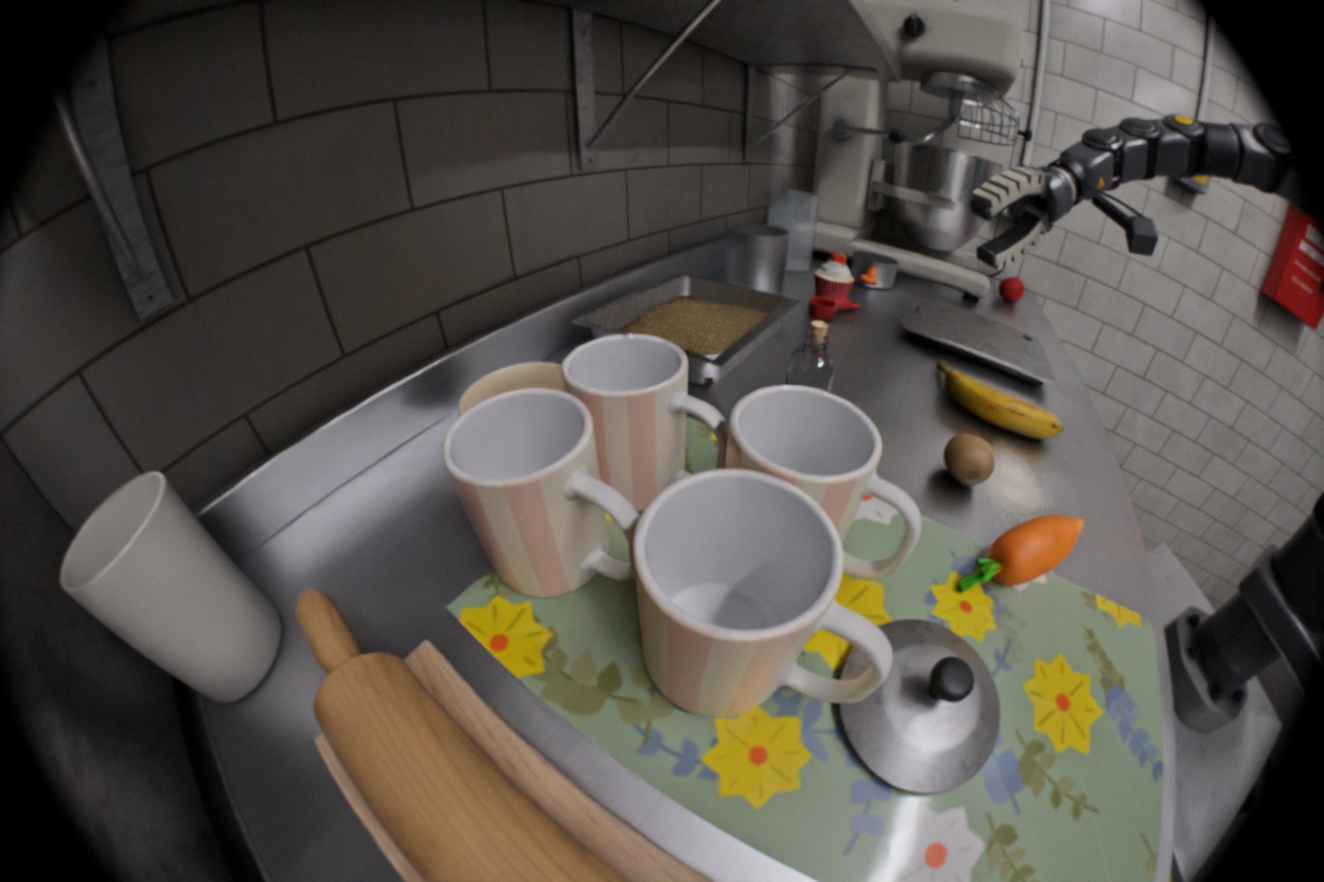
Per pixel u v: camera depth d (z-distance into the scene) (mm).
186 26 82
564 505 204
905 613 226
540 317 455
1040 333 610
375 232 281
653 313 551
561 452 267
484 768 130
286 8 129
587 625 231
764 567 214
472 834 99
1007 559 217
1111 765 118
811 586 172
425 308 351
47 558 84
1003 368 464
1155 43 276
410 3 196
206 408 209
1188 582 317
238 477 240
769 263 612
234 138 154
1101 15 333
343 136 220
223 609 156
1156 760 105
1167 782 91
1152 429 747
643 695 199
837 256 610
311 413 290
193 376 194
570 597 246
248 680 166
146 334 153
